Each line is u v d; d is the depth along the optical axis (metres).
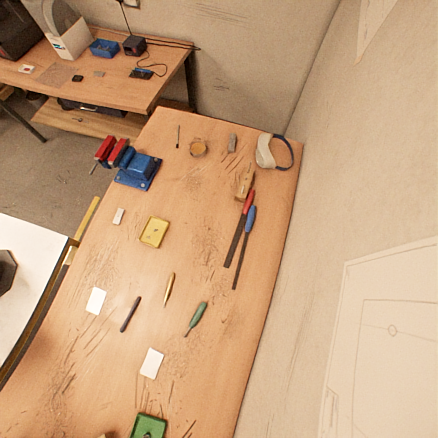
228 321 0.663
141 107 1.108
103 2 1.275
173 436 0.545
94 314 0.657
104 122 1.803
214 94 1.733
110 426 0.550
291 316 0.470
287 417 0.321
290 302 0.510
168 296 0.678
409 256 0.197
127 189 0.820
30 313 0.665
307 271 0.471
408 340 0.172
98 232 0.757
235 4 1.082
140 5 1.225
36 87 1.173
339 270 0.333
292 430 0.297
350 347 0.238
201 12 1.166
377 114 0.337
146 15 1.267
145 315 0.663
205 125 0.938
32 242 0.753
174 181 0.835
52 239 0.760
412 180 0.223
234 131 0.929
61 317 0.648
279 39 1.177
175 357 0.620
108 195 0.810
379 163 0.299
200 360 0.619
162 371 0.604
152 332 0.645
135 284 0.697
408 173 0.232
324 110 0.705
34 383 0.582
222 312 0.673
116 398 0.573
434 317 0.158
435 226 0.180
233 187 0.831
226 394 0.585
